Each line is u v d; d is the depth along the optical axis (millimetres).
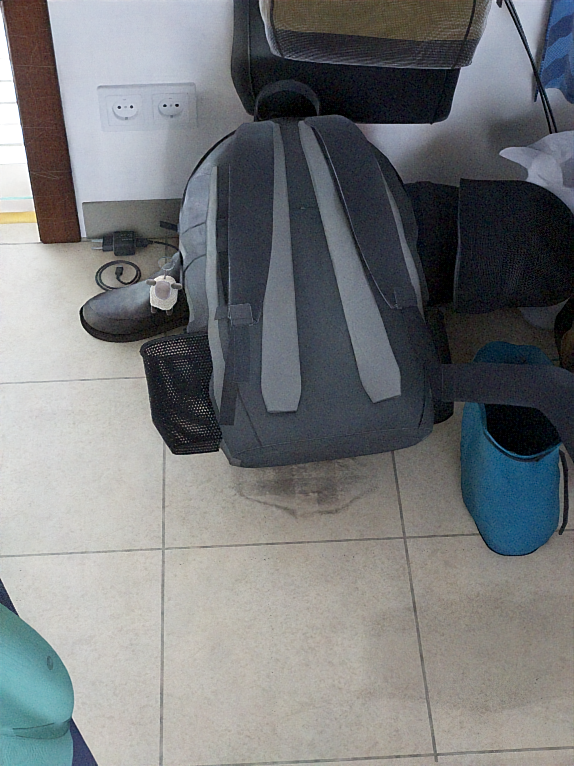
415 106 2050
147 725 1709
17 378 2127
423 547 1898
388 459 2009
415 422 1871
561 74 2173
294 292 1880
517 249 1968
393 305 1849
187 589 1851
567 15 2100
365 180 1872
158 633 1802
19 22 2045
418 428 1874
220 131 2222
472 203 1975
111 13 2061
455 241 2138
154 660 1774
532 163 1979
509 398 1753
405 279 1860
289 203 1914
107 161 2251
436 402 1916
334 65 1999
